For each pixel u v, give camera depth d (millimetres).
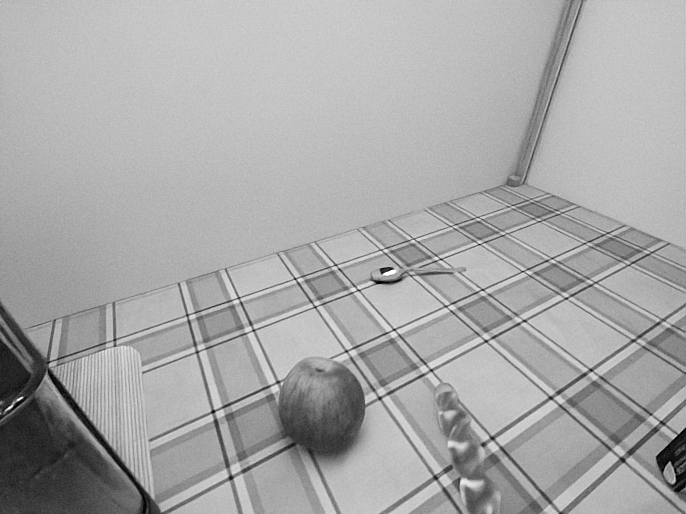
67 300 415
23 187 340
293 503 262
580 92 587
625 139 551
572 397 330
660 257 510
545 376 349
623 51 522
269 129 427
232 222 467
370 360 367
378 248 537
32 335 400
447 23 470
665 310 422
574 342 383
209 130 395
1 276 370
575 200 646
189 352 378
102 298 434
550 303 434
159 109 361
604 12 528
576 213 620
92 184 367
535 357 368
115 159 365
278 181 469
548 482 271
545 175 683
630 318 412
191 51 349
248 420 315
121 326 410
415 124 531
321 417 258
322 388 264
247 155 430
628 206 574
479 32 502
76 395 334
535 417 314
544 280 470
